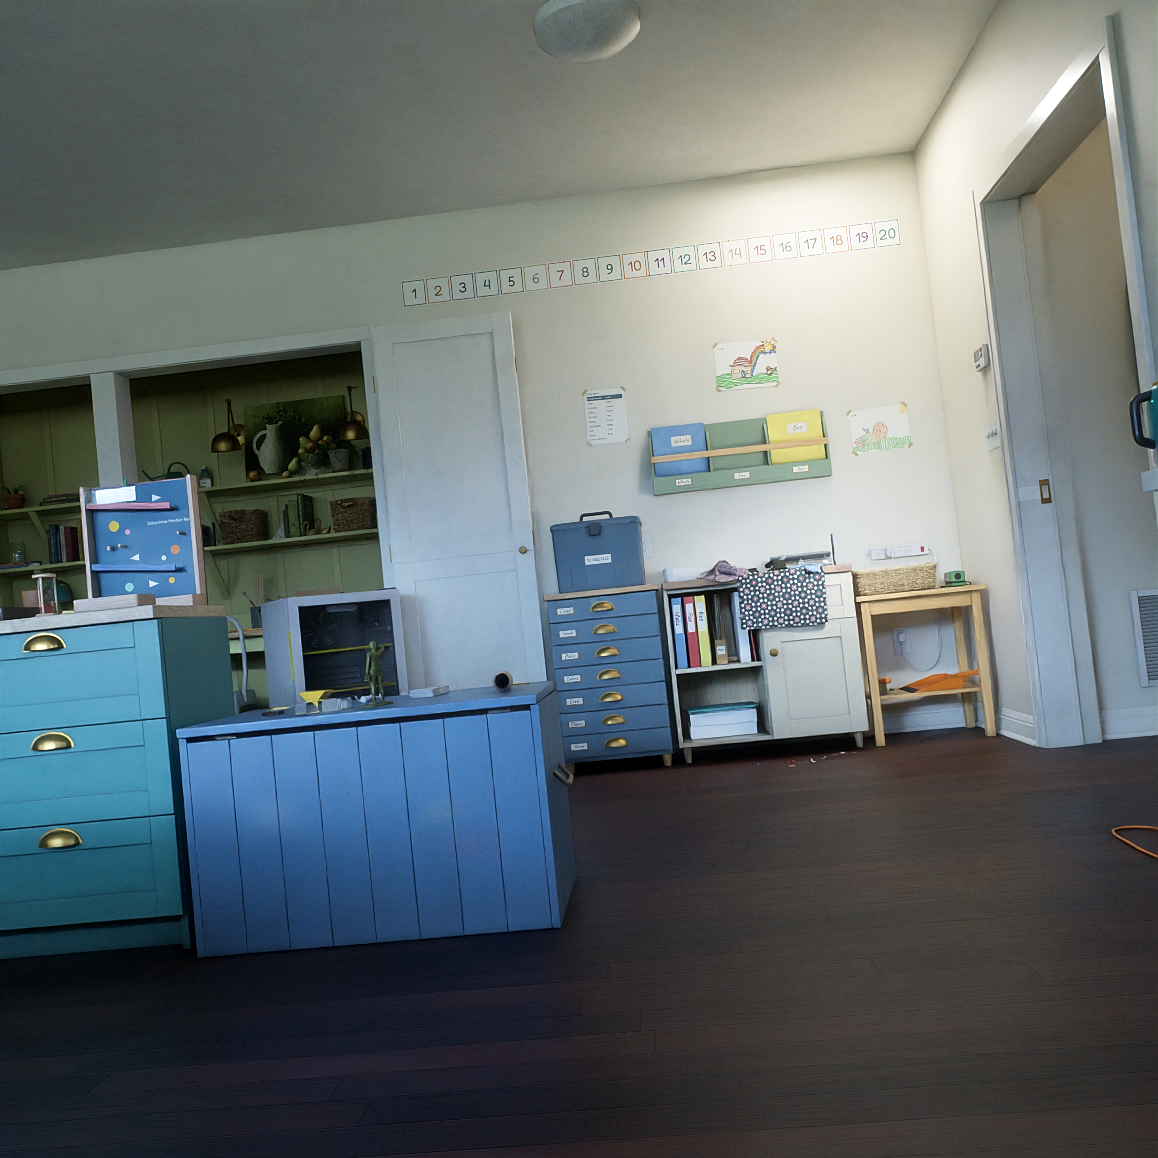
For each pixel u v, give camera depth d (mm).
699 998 1752
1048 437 3904
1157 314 2738
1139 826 2566
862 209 4765
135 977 2193
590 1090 1453
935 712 4664
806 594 4297
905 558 4704
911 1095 1346
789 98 4132
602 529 4449
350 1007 1880
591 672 4375
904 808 3070
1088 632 3872
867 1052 1484
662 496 4791
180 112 3765
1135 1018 1506
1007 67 3566
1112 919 1933
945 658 4678
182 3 3141
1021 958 1784
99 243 4856
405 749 2268
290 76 3602
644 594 4368
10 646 2400
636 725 4354
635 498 4800
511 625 4728
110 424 4976
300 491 5859
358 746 2278
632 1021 1683
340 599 4389
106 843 2369
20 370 5017
